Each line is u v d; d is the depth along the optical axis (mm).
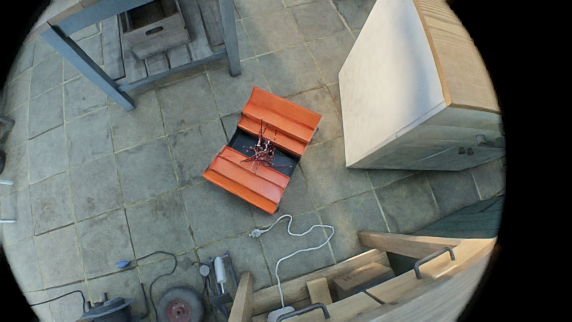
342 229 1213
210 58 1253
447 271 404
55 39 776
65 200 1316
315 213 1237
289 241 1211
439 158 1010
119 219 1277
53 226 1283
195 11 1292
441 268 430
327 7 1552
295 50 1474
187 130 1379
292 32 1508
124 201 1299
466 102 519
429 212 1206
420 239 709
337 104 1375
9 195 1345
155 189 1307
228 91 1426
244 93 1417
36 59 1599
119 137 1391
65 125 1434
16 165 1390
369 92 997
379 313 351
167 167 1334
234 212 1259
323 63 1443
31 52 1628
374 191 1249
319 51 1465
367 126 1023
